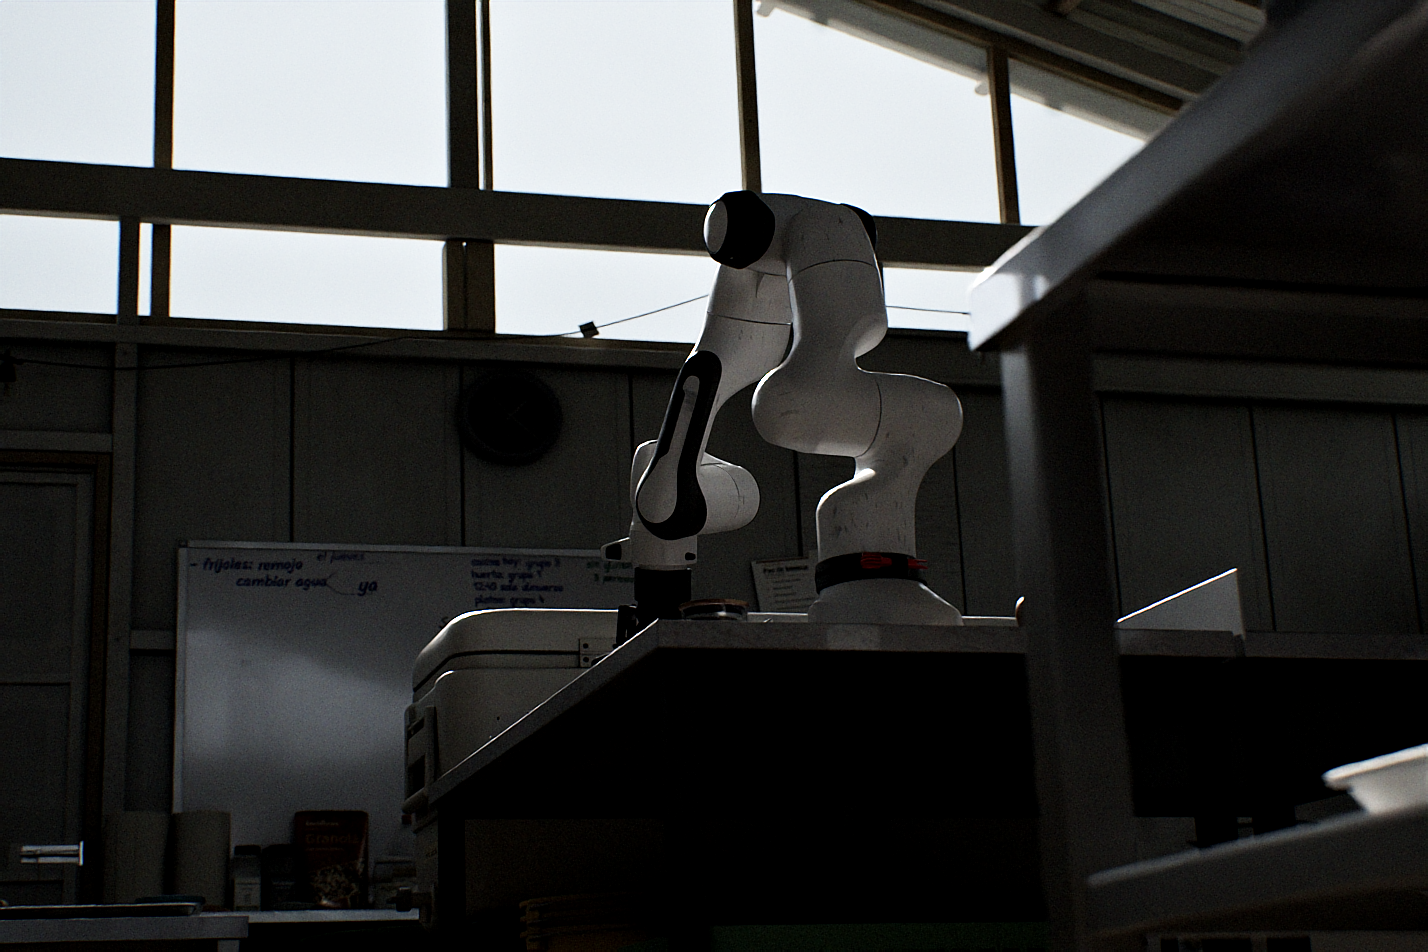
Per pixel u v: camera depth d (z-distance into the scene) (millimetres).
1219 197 1288
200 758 6017
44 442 6152
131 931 4191
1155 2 7262
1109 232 1250
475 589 6323
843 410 2887
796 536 6671
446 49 6775
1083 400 1371
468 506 6449
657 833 3669
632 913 3197
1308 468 7159
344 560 6253
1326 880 1059
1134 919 1228
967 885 3783
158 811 6018
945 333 6862
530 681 3670
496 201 6661
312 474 6362
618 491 6573
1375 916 1361
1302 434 7187
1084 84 7374
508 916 3597
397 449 6442
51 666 6071
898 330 6826
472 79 6750
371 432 6436
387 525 6376
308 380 6432
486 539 6436
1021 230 7071
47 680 6033
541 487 6517
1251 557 7025
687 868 2371
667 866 2389
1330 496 7152
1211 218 1318
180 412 6317
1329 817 6785
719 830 3696
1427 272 1419
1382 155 1239
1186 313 1442
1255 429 7150
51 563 6143
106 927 4182
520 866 3605
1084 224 1279
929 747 3156
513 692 3660
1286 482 7126
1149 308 1436
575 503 6530
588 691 2674
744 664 2450
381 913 5530
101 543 6113
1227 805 2542
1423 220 1334
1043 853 1324
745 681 2624
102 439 6193
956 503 6832
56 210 6328
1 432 6131
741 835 3703
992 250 7027
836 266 2989
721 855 3689
